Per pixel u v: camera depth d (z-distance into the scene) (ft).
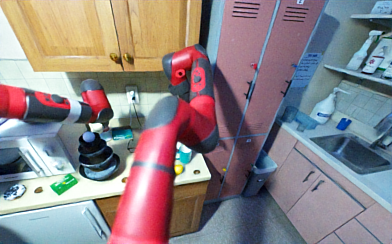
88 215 3.016
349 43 4.308
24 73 3.023
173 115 1.102
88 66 2.405
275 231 5.249
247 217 5.574
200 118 1.338
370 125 4.472
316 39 4.017
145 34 2.332
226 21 2.422
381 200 2.968
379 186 3.176
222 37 2.545
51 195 2.606
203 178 3.107
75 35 2.155
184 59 2.162
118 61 2.456
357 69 4.086
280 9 2.496
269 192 6.029
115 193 2.762
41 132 2.476
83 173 2.751
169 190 0.975
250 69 2.994
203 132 1.370
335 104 5.258
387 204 2.895
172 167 1.020
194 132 1.304
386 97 4.119
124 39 2.306
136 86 3.575
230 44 2.638
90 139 2.436
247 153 4.544
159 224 0.884
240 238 5.021
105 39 2.255
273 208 5.900
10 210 2.428
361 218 3.350
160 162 0.971
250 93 3.322
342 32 4.067
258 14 2.466
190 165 3.306
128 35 2.288
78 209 2.840
